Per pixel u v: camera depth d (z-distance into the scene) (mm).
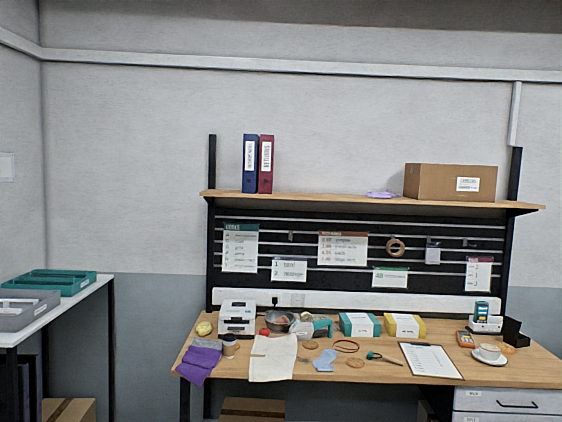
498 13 2186
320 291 2303
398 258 2287
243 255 2270
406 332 2064
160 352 2376
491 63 2216
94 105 2208
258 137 2038
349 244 2272
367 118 2239
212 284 2272
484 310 2162
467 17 2186
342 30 2183
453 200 2014
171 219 2287
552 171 2290
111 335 2282
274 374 1660
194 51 2183
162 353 2377
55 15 2151
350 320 2084
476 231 2276
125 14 2156
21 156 2043
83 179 2253
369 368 1740
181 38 2174
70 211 2273
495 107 2244
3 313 1653
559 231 2331
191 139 2237
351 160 2265
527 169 2286
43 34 2161
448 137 2258
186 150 2244
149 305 2342
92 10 2151
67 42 2168
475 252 2290
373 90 2222
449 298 2290
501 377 1716
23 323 1530
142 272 2320
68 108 2207
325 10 2170
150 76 2195
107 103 2208
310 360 1788
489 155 2274
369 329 2051
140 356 2377
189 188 2268
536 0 2182
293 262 2279
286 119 2233
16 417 1456
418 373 1706
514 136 2234
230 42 2181
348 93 2222
